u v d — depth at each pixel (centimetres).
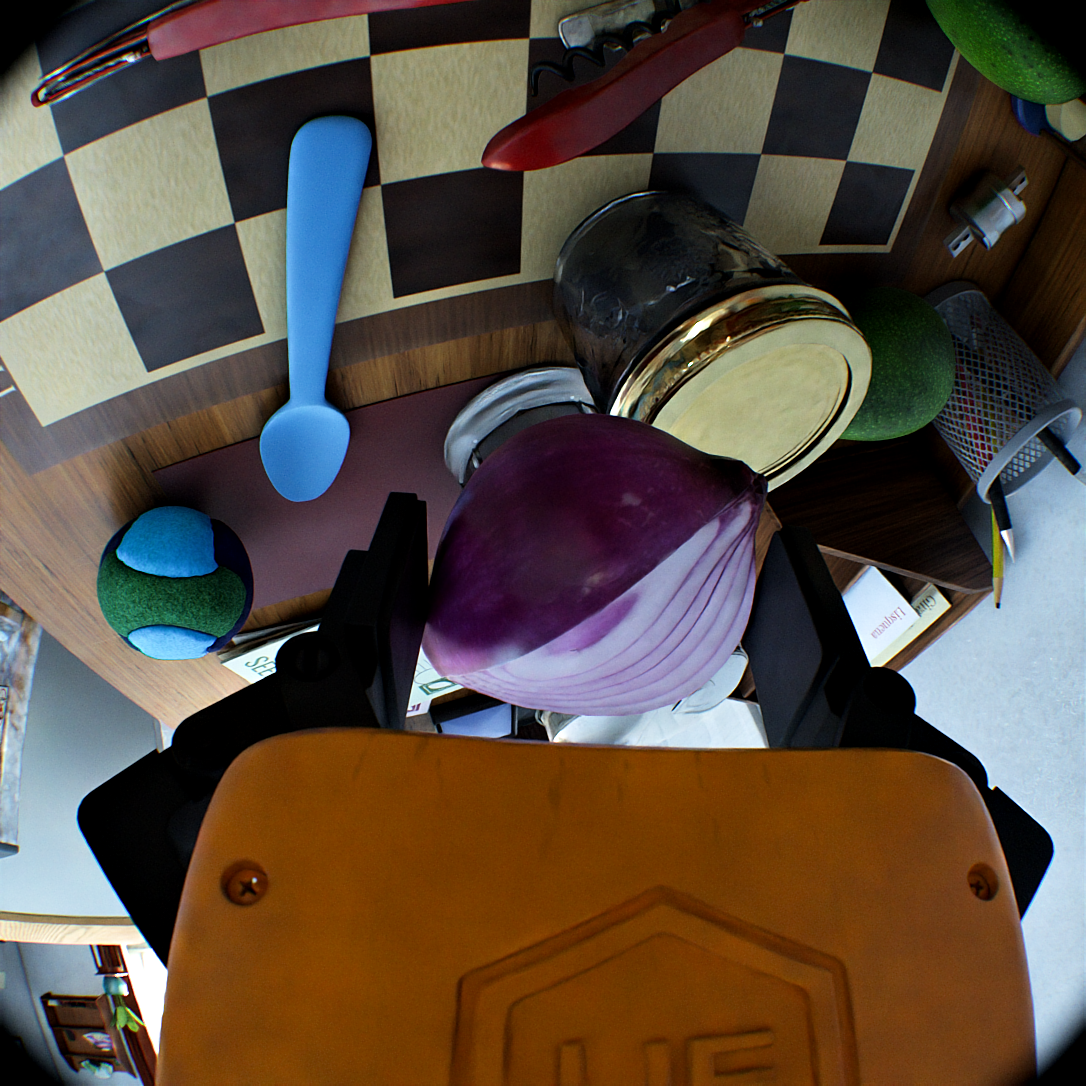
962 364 27.9
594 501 11.4
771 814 6.6
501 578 11.7
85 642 29.2
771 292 15.6
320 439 24.1
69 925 95.3
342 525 29.7
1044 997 33.8
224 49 11.1
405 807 6.4
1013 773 40.7
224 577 23.1
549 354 25.5
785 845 6.3
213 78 11.7
